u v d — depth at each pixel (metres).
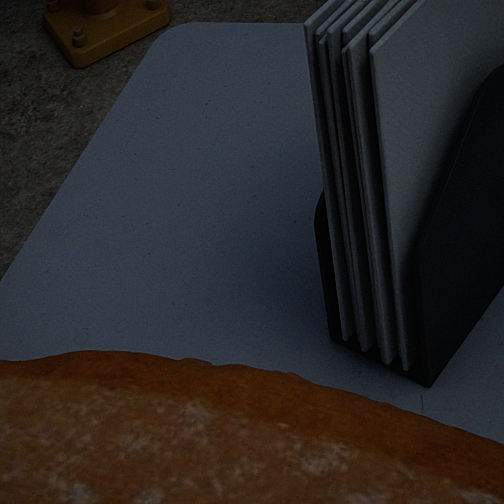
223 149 0.605
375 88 0.401
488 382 0.454
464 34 0.439
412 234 0.441
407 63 0.412
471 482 0.307
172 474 0.316
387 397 0.459
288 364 0.484
